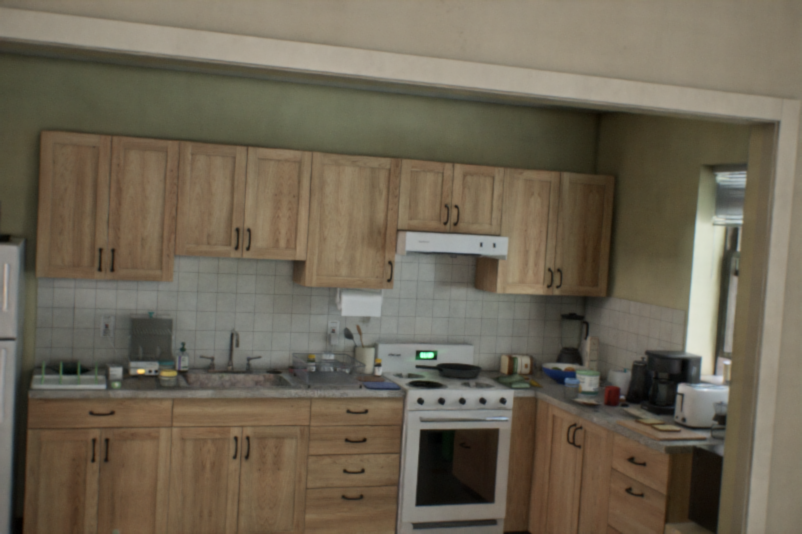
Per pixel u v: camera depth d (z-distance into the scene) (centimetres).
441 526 521.1
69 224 485.4
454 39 233.3
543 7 240.1
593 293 581.5
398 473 519.9
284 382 527.1
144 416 475.4
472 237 539.4
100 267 487.0
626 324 570.3
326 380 530.5
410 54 230.1
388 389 512.3
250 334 550.6
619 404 511.5
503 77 236.6
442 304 586.4
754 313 269.6
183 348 526.3
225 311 545.2
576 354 592.5
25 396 515.4
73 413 464.7
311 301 560.5
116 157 489.4
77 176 484.9
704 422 457.6
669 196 534.9
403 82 230.1
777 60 263.1
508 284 563.4
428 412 516.4
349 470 511.0
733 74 259.0
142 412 475.0
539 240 568.5
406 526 518.3
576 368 579.1
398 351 571.4
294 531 503.9
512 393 532.0
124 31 208.0
